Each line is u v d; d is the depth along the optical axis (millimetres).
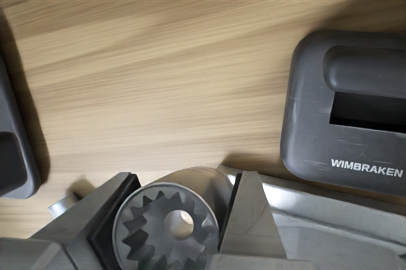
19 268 66
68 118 302
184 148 273
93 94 283
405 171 195
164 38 245
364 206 226
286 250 216
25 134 310
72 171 324
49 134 316
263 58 227
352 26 203
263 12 217
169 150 279
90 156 309
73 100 292
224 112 251
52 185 340
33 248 71
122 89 272
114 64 266
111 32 257
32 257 68
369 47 176
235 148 258
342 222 234
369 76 147
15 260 69
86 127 299
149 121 275
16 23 283
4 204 377
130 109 277
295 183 248
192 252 89
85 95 286
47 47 281
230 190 107
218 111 252
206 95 250
